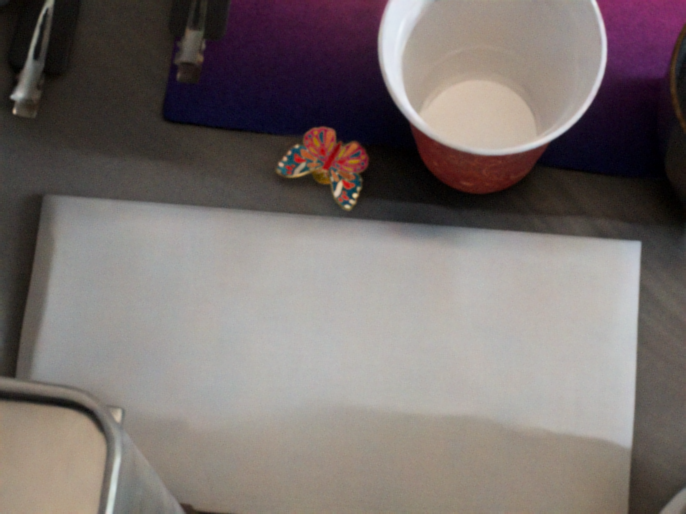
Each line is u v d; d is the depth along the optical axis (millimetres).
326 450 787
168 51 834
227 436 790
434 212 815
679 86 769
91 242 810
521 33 775
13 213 817
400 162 821
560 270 803
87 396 448
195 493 785
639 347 800
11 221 817
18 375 798
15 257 813
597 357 794
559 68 765
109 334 801
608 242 806
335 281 805
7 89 831
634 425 792
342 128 820
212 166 821
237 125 822
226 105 824
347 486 784
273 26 832
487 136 817
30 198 819
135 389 794
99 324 803
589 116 820
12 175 822
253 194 818
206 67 828
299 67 828
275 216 813
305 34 831
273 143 823
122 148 824
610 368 793
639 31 829
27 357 800
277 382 794
